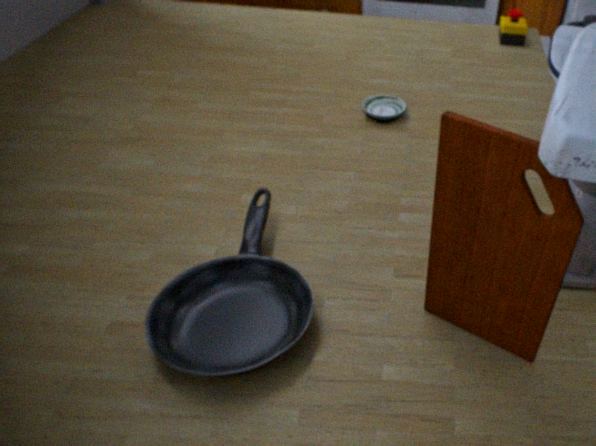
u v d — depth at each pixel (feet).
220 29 4.601
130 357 2.106
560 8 9.633
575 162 0.783
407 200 2.978
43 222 2.651
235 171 3.075
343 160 3.232
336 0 9.576
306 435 1.913
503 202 1.770
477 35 4.889
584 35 0.800
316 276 2.499
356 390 2.062
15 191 2.814
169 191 2.899
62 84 3.701
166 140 3.267
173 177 2.994
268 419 1.949
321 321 2.302
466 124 1.661
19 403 1.932
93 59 4.017
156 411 1.944
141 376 2.046
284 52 4.336
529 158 1.614
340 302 2.389
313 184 3.031
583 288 2.555
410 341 2.254
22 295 2.301
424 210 2.921
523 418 2.020
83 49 4.133
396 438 1.927
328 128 3.497
